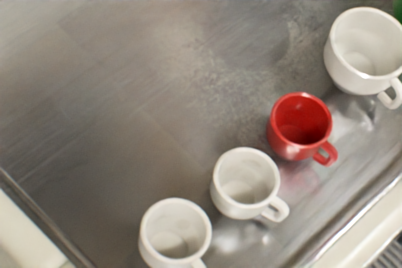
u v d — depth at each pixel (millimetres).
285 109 1070
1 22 1058
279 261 1015
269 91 1106
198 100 1077
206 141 1057
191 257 936
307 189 1062
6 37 1051
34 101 1026
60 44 1064
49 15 1077
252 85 1104
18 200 973
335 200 1065
